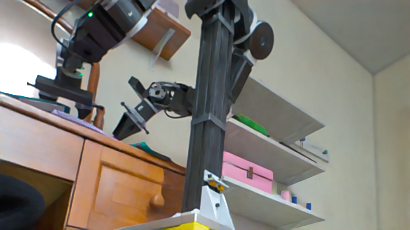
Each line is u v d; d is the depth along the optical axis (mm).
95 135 920
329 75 2586
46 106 967
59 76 981
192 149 891
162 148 1587
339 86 2646
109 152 946
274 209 1699
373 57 2840
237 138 1627
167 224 618
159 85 1203
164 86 1229
